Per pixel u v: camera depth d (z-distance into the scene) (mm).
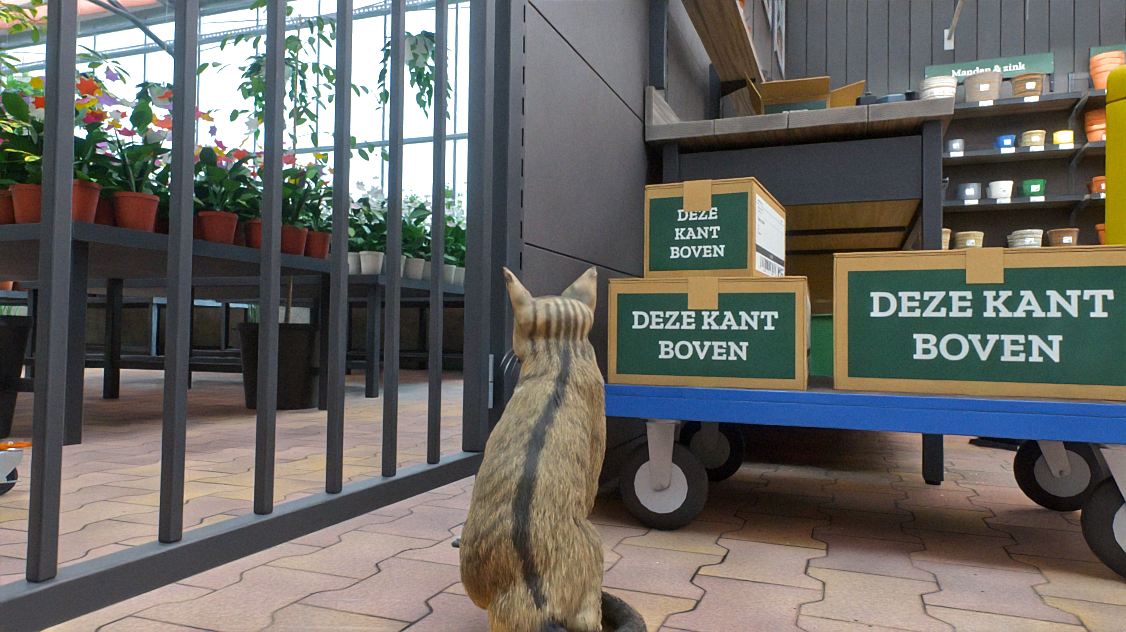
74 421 2105
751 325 1192
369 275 3743
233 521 670
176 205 608
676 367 1228
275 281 705
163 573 583
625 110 1763
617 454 1703
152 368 3476
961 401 1036
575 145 1443
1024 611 898
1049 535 1255
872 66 5701
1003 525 1317
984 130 5369
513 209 1159
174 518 602
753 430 2621
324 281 3137
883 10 5689
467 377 1085
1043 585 996
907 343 1155
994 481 1732
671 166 1911
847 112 1736
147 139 2385
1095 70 4913
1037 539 1228
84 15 8768
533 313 898
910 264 1158
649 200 1315
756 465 1894
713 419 1156
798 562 1075
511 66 1153
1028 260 1100
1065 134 4922
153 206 2316
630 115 1803
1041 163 5237
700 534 1219
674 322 1232
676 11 2279
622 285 1264
